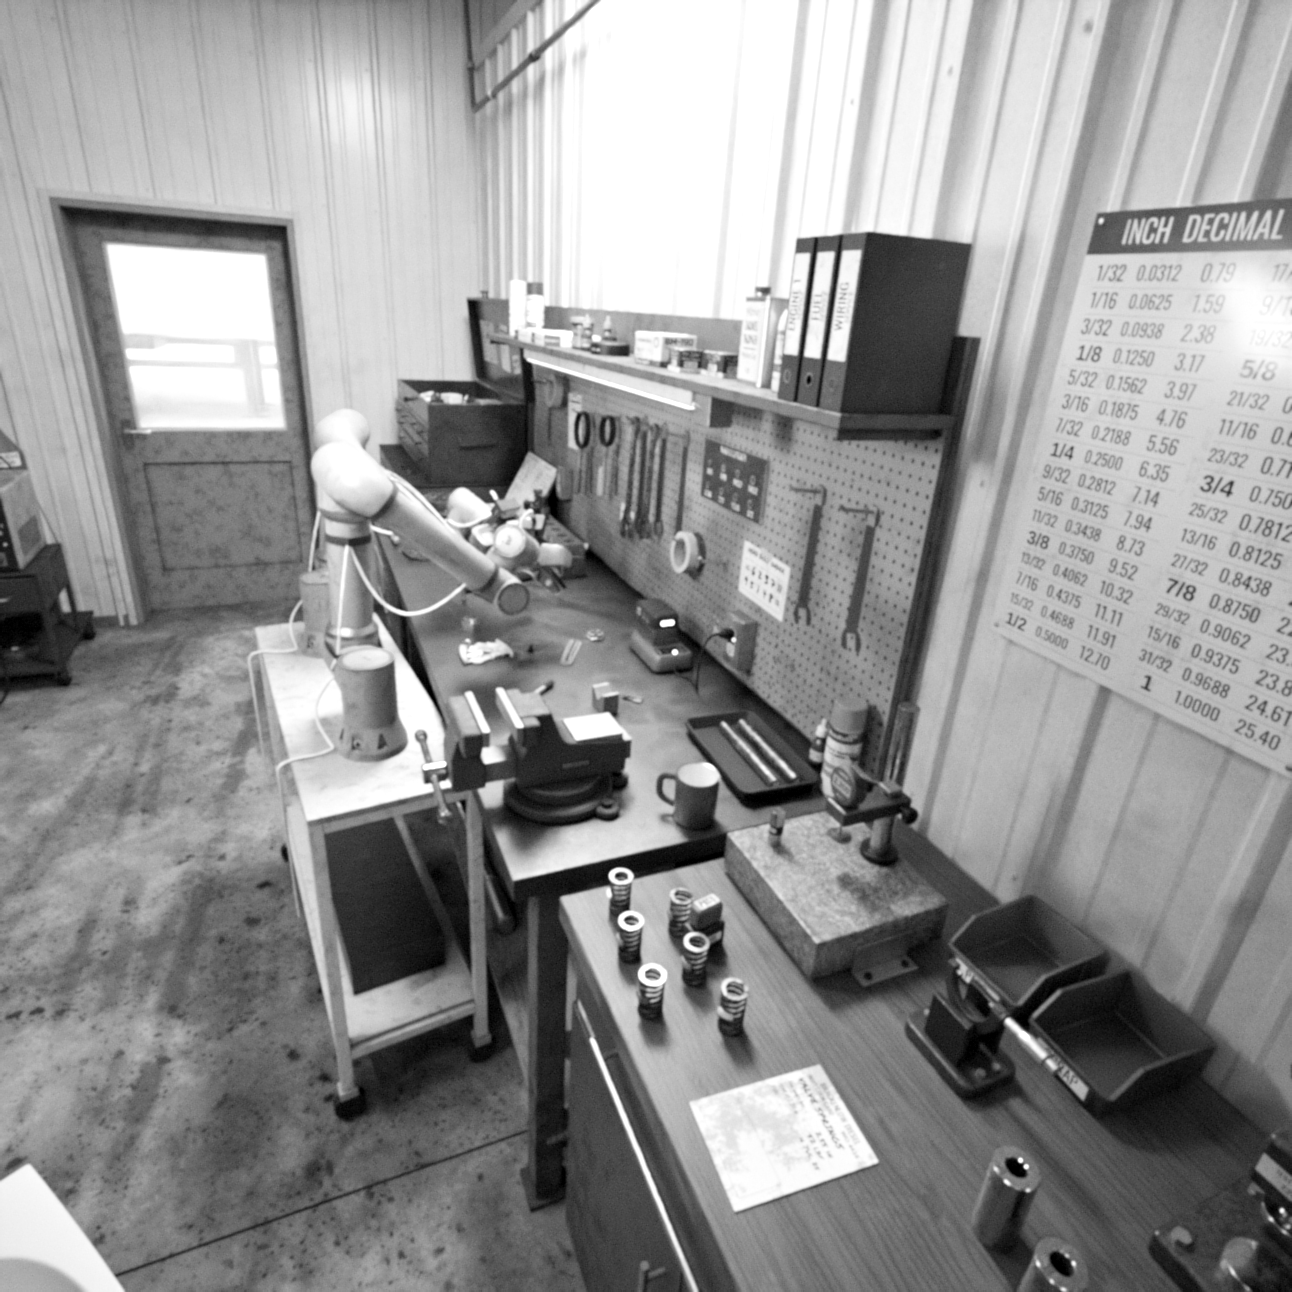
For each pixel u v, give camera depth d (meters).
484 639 2.163
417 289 4.246
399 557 2.791
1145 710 1.061
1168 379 0.971
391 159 3.976
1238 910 0.965
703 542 2.093
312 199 3.908
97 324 3.892
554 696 1.874
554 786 1.438
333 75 3.757
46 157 3.473
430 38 3.849
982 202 1.223
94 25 3.375
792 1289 0.759
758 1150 0.881
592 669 2.025
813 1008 1.070
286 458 4.454
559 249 3.072
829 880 1.198
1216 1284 0.757
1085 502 1.092
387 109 3.891
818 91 1.557
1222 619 0.942
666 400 1.775
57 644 3.741
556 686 1.923
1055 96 1.094
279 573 4.675
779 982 1.108
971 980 1.016
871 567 1.474
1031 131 1.134
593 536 2.898
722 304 1.982
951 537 1.350
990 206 1.212
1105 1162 0.894
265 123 3.713
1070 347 1.088
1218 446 0.926
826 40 1.520
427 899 2.032
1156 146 0.977
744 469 1.837
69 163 3.507
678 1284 0.972
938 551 1.387
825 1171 0.864
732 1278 0.767
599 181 2.638
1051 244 1.102
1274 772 0.915
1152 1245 0.801
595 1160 1.281
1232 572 0.926
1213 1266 0.772
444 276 4.273
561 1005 1.467
